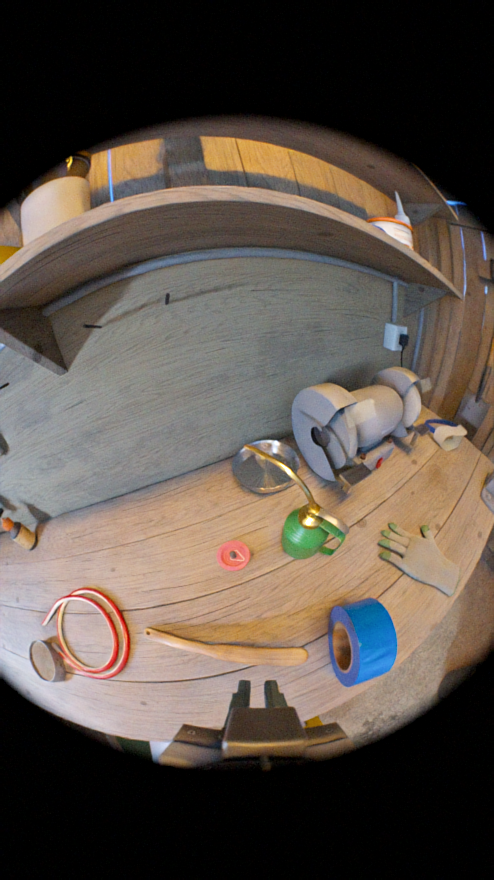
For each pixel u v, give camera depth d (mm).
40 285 105
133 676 143
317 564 297
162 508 436
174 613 255
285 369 435
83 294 194
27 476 327
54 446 329
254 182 170
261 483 443
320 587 263
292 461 467
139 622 236
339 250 225
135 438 404
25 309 128
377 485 392
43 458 328
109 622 220
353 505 371
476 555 165
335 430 327
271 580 291
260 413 486
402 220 142
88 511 441
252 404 462
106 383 314
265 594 273
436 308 551
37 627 159
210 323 322
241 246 238
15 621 137
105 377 306
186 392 389
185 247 199
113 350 285
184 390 384
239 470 481
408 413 388
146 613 252
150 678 147
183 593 286
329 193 191
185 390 385
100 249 109
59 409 295
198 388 393
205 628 233
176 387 374
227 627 233
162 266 219
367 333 443
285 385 462
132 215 72
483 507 229
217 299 297
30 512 382
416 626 140
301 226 140
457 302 440
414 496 341
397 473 401
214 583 298
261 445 510
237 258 255
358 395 352
